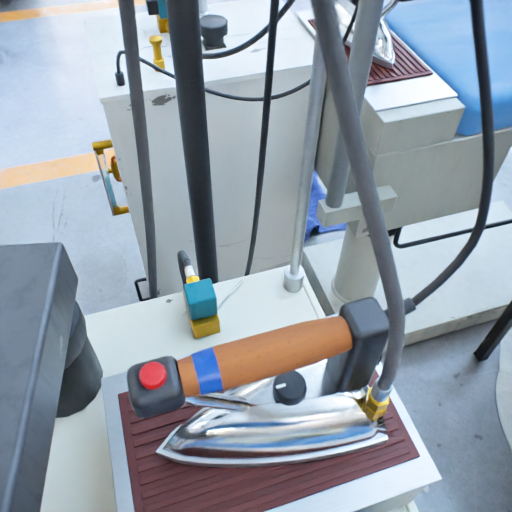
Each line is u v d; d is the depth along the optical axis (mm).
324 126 1046
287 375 428
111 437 467
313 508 430
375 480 445
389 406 486
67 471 532
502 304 1532
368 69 684
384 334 368
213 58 891
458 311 1513
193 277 673
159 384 335
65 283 479
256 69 919
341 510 429
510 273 1611
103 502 513
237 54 954
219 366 347
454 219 1767
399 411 487
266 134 469
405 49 943
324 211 879
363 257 1359
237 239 1245
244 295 684
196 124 732
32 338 410
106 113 880
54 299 444
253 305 674
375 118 831
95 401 583
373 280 1445
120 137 925
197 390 348
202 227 901
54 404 427
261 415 420
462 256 360
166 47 968
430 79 885
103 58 938
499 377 1470
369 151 878
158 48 877
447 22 1031
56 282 454
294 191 1180
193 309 601
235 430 419
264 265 1362
